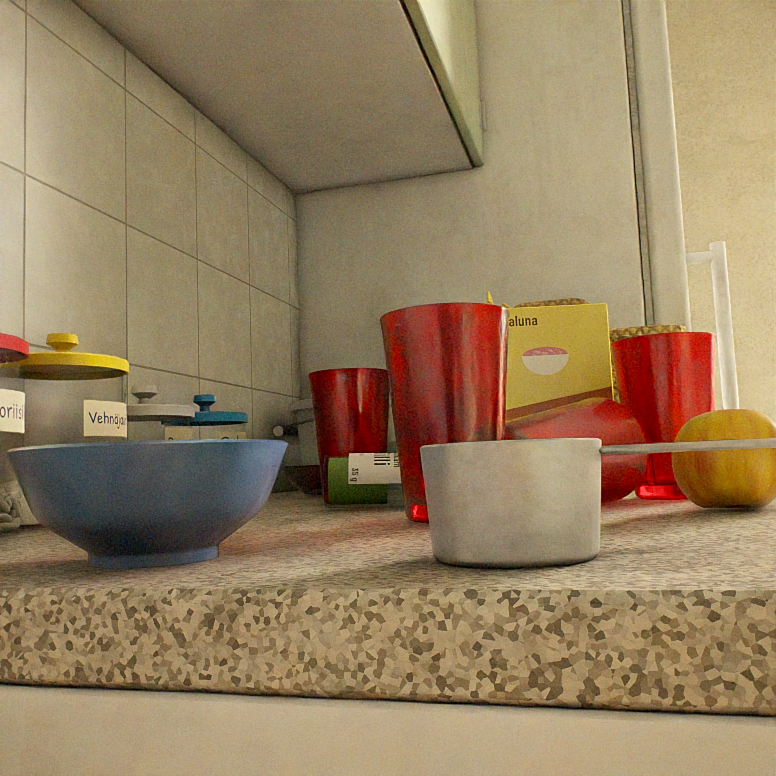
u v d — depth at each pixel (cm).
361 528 42.7
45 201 69.6
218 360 99.7
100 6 76.3
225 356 101.7
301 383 127.5
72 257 72.7
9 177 65.4
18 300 65.4
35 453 26.8
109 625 23.2
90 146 76.5
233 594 22.4
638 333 80.5
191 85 92.5
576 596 19.9
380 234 126.1
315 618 21.5
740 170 227.6
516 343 68.5
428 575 23.7
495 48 123.6
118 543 27.9
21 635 24.0
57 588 24.2
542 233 119.0
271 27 81.1
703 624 18.9
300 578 24.2
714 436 43.3
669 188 114.6
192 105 97.6
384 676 20.9
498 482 24.4
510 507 24.3
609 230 116.4
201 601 22.5
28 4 69.1
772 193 224.7
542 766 19.6
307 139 109.0
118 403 59.0
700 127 231.6
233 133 106.1
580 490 24.9
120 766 22.7
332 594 21.7
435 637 20.6
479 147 117.8
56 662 23.6
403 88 95.4
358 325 125.7
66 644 23.6
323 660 21.4
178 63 87.5
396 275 124.7
